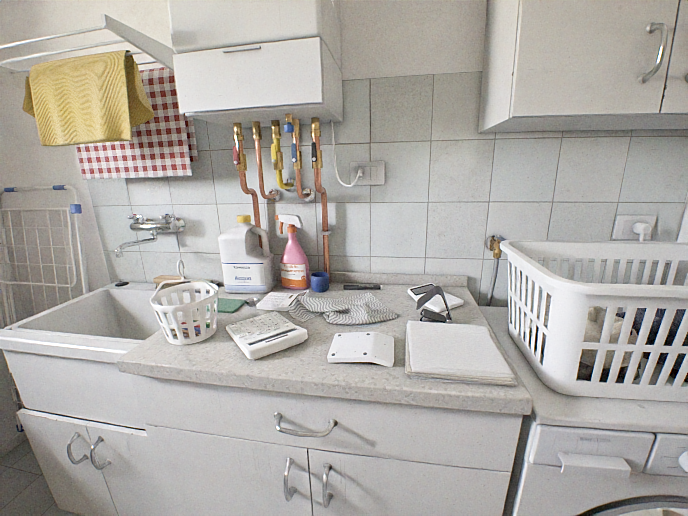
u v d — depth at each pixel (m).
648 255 0.796
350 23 0.945
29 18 1.113
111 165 1.104
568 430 0.567
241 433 0.726
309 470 0.731
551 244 0.834
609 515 0.586
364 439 0.667
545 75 0.645
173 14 0.738
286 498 0.700
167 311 0.714
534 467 0.605
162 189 1.207
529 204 0.995
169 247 1.275
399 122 0.995
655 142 0.885
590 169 0.936
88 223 1.322
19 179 1.324
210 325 0.787
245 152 1.109
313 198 1.107
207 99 0.783
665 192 0.915
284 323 0.818
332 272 1.160
